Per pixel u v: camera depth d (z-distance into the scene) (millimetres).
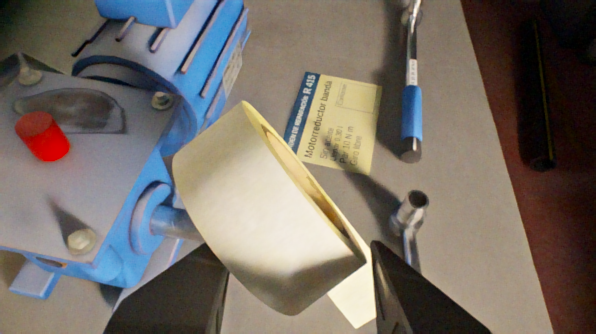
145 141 266
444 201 408
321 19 590
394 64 536
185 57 336
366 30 580
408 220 362
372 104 487
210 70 363
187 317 103
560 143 1684
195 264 127
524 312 344
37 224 226
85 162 253
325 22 586
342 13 602
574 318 1240
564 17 2087
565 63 2019
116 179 247
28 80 289
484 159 445
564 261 1356
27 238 220
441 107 491
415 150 416
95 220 229
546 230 1425
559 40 2116
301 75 512
